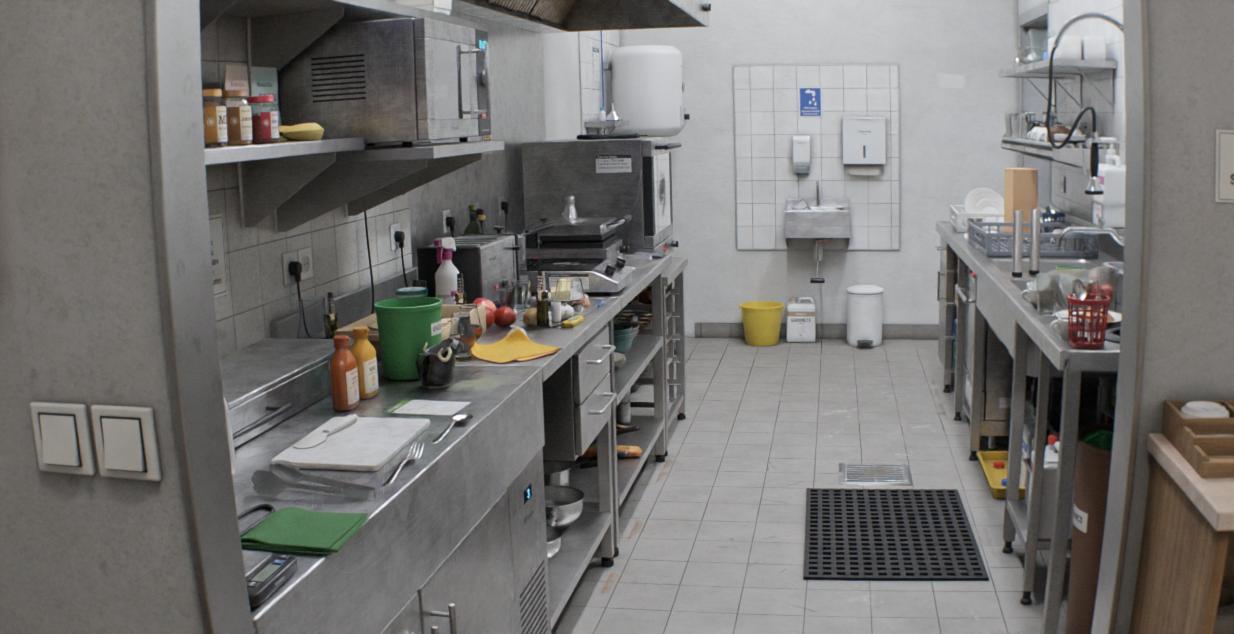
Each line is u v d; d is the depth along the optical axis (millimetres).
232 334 2580
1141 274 1695
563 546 3395
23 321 1159
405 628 1791
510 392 2402
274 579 1368
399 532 1762
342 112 2653
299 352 2433
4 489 1210
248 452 1992
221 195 2517
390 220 3545
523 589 2509
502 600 2339
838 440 5098
